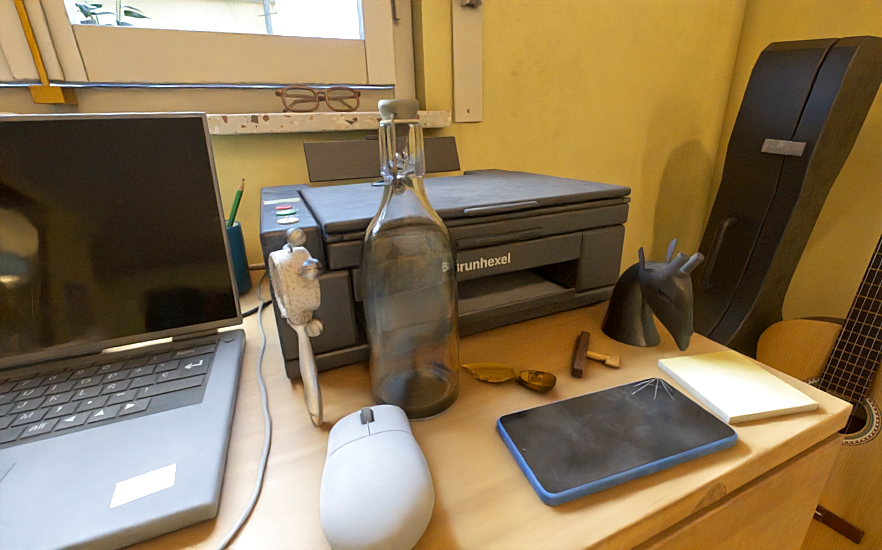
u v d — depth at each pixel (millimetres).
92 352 403
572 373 343
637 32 854
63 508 221
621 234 456
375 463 216
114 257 377
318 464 263
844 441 709
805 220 734
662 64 907
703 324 836
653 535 231
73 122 362
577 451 255
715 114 1025
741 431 279
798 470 286
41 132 354
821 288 908
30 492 231
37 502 225
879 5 755
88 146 366
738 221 778
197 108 623
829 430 296
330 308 341
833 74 611
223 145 613
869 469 682
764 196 732
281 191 516
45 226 358
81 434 276
